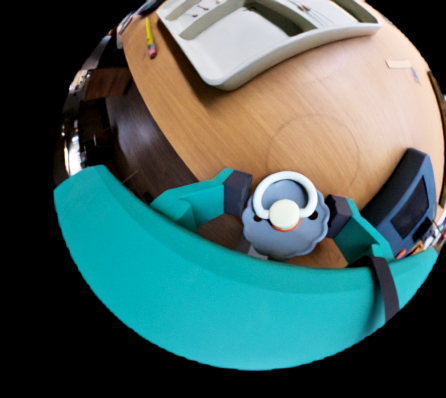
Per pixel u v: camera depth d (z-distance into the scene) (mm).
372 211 56
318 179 69
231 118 69
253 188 81
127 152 1340
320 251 88
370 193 62
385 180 56
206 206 52
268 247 52
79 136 771
